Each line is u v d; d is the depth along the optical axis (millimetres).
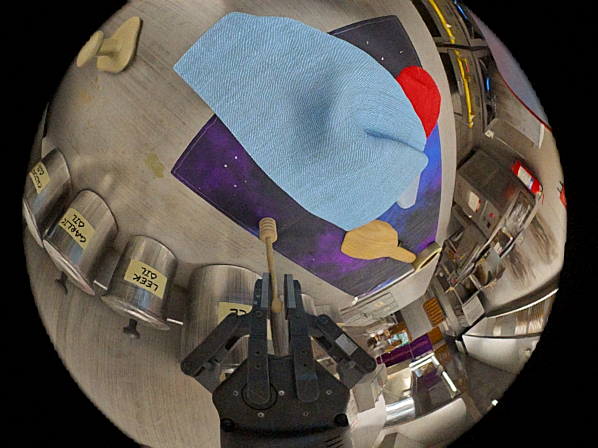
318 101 107
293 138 140
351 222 219
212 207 180
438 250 342
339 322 438
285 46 81
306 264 288
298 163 154
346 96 97
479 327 1313
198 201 170
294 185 175
